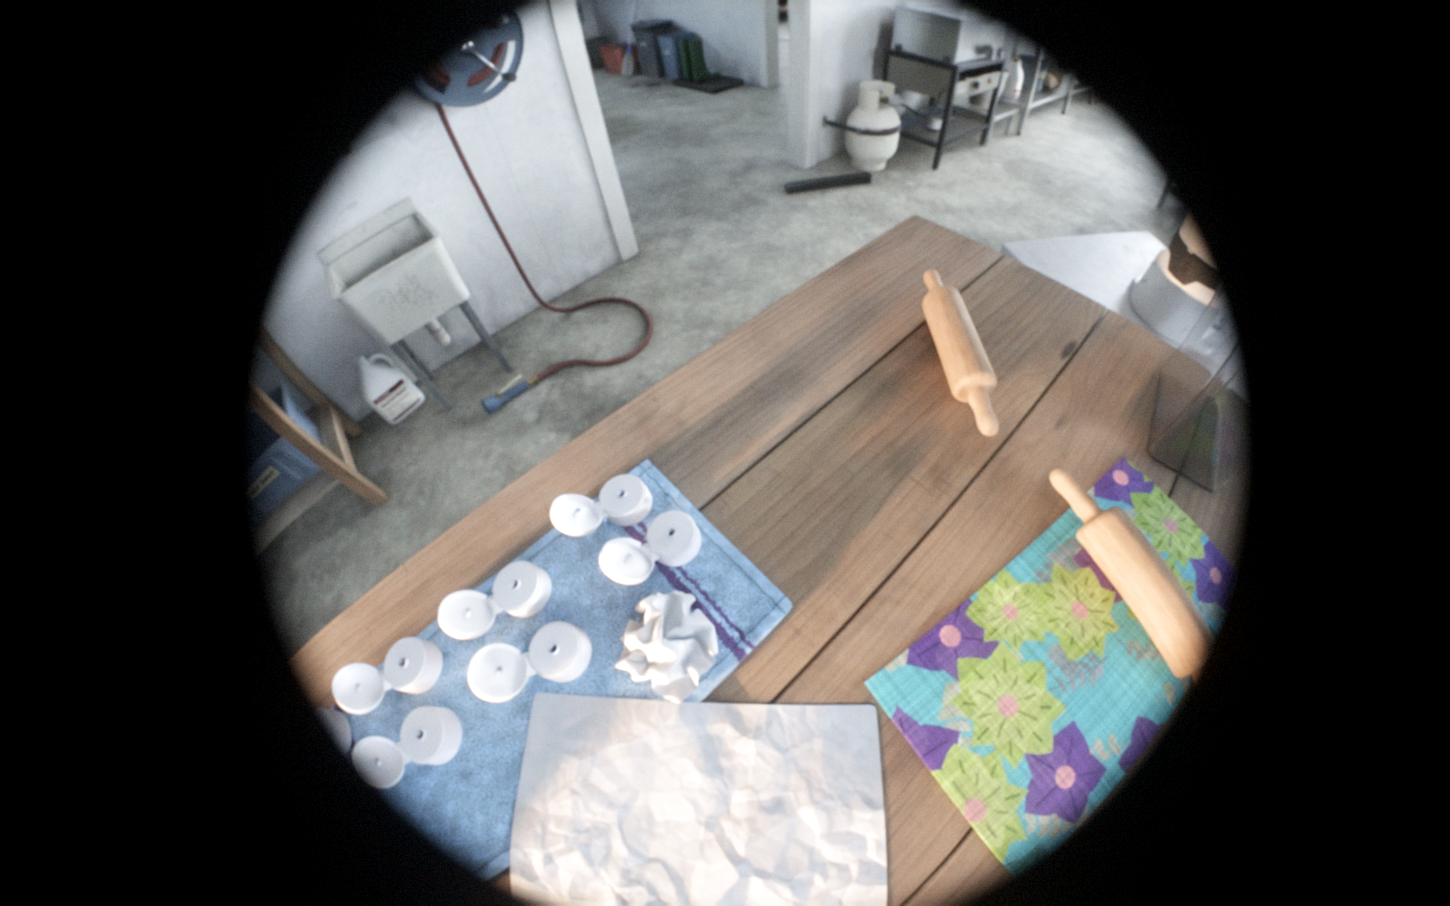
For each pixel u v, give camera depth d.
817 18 1.885
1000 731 0.270
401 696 0.298
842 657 0.308
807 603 0.331
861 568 0.343
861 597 0.330
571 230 1.822
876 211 2.221
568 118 1.518
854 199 2.301
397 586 0.353
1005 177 2.423
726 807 0.260
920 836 0.243
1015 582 0.325
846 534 0.359
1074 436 0.397
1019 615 0.312
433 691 0.301
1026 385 0.434
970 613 0.316
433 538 1.326
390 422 1.589
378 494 1.374
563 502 0.351
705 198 2.391
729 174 2.547
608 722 0.288
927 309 0.469
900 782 0.262
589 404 1.593
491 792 0.263
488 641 0.322
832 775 0.267
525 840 0.246
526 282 1.678
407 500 1.410
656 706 0.292
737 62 3.552
